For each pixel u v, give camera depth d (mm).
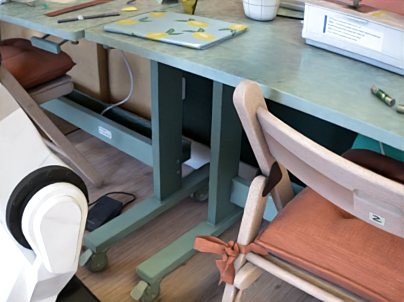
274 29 965
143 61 1831
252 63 768
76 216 663
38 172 629
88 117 1662
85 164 1621
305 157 577
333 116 623
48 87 1401
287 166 665
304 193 784
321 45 853
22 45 1465
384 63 770
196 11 1086
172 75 1269
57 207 631
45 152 637
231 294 796
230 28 919
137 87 1919
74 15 1065
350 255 658
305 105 649
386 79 738
